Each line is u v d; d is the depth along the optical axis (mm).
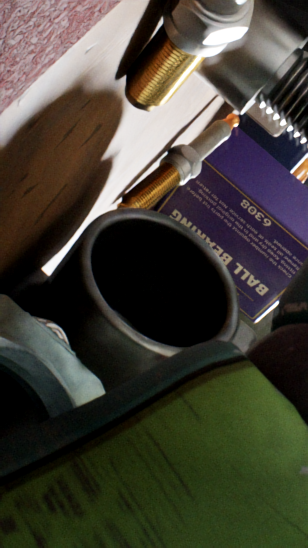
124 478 58
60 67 165
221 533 57
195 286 311
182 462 59
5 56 100
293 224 589
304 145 650
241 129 677
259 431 59
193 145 433
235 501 57
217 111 501
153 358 270
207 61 282
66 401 160
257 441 59
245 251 616
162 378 64
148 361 271
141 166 388
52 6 101
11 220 230
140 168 390
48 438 63
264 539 57
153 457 59
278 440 59
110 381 277
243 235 609
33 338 178
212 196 604
